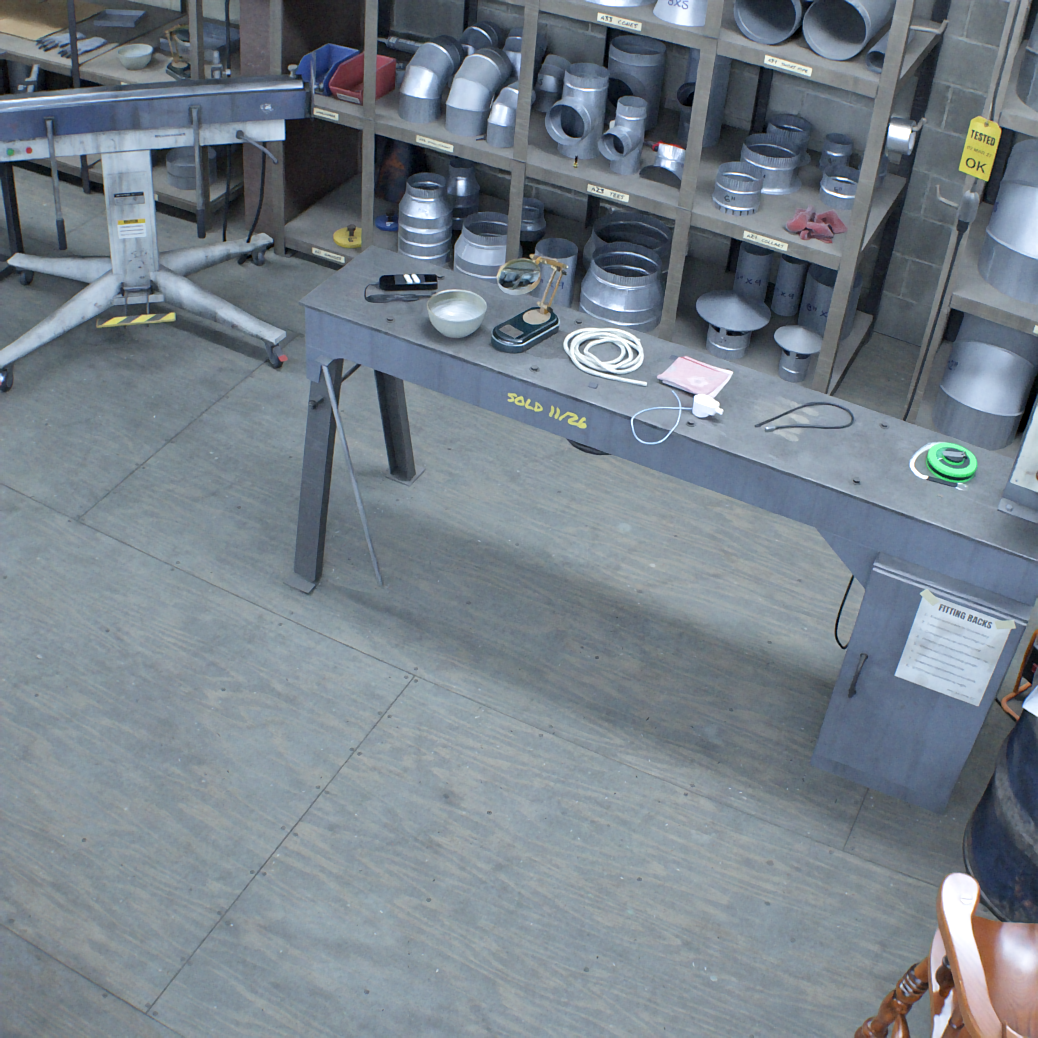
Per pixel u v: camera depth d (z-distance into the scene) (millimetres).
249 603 3786
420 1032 2809
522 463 4413
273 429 4418
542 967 2978
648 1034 2865
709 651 3835
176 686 3510
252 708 3486
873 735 3361
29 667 3489
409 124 4738
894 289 5152
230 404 4500
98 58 5279
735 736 3594
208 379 4598
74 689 3452
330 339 3491
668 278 4596
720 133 4936
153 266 4703
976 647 3071
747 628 3923
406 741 3463
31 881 2966
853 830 3376
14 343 4427
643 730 3579
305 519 3794
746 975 3010
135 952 2864
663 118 4989
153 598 3754
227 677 3559
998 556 2990
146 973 2826
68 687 3454
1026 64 3824
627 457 3289
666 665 3775
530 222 5320
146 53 5260
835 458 3154
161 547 3922
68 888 2969
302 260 5274
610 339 3423
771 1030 2898
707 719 3632
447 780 3378
